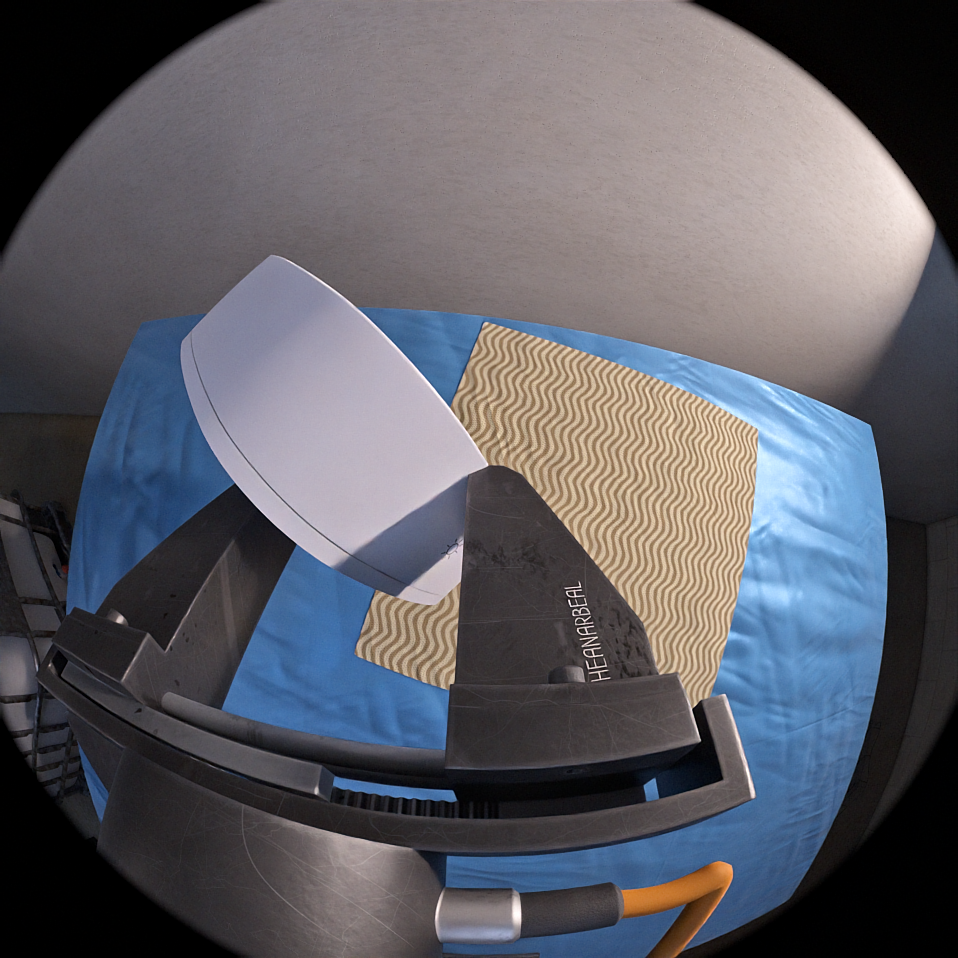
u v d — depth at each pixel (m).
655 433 0.356
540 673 0.057
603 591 0.071
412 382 0.087
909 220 0.140
